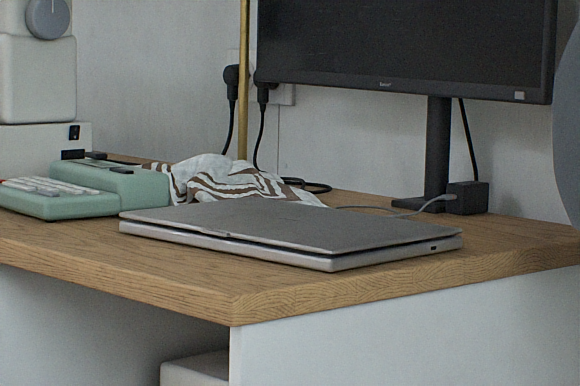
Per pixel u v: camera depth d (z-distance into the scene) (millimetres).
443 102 1841
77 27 2557
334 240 1446
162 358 1795
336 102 2095
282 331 1345
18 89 1945
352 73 1844
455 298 1516
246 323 1299
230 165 1849
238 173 1934
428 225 1560
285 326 1347
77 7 2552
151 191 1743
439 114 1843
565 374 1673
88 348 1714
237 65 2208
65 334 1688
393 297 1434
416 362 1485
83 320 1703
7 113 1942
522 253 1571
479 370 1559
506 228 1717
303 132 2151
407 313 1465
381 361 1447
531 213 1851
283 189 1875
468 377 1548
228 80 2209
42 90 1972
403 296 1458
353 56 1840
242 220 1563
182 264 1432
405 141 2002
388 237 1473
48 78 1976
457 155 1934
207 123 2314
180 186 1838
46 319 1667
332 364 1397
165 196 1757
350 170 2085
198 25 2311
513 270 1563
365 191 2067
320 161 2130
